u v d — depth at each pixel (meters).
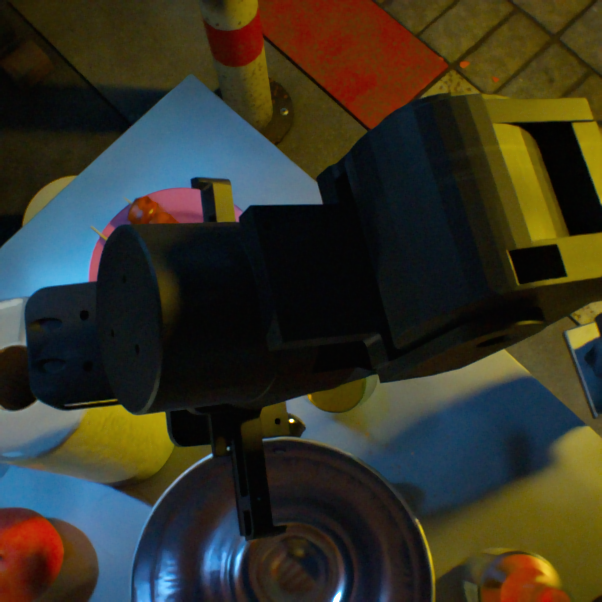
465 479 0.747
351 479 0.602
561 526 0.732
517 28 1.686
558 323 1.511
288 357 0.274
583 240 0.236
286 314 0.260
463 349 0.252
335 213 0.281
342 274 0.273
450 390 0.770
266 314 0.261
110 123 1.659
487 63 1.666
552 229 0.236
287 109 1.639
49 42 1.719
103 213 0.832
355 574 0.721
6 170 1.641
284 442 0.568
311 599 0.722
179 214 0.815
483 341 0.247
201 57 1.691
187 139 0.850
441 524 0.737
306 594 0.723
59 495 0.757
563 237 0.234
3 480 0.763
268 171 0.836
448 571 0.726
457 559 0.728
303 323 0.260
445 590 0.721
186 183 0.836
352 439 0.761
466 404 0.766
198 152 0.845
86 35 1.718
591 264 0.234
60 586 0.735
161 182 0.838
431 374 0.284
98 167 0.846
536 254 0.238
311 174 1.610
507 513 0.737
